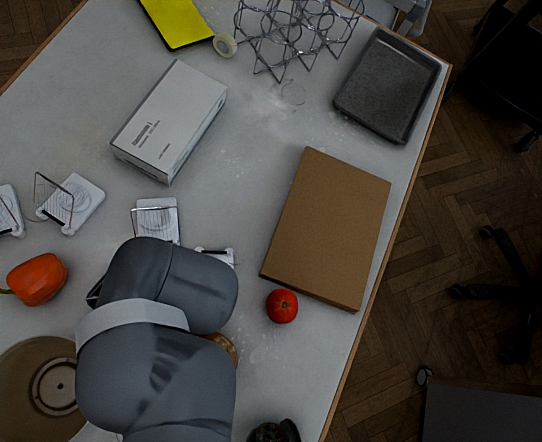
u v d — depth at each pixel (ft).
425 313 5.777
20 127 2.475
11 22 5.739
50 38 2.705
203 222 2.549
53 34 2.720
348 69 3.191
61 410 2.061
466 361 5.693
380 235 2.799
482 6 8.174
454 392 4.607
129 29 2.862
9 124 2.465
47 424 1.970
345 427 5.060
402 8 3.662
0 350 2.094
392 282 5.810
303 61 3.100
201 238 2.515
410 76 3.313
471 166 6.793
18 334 2.135
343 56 3.222
